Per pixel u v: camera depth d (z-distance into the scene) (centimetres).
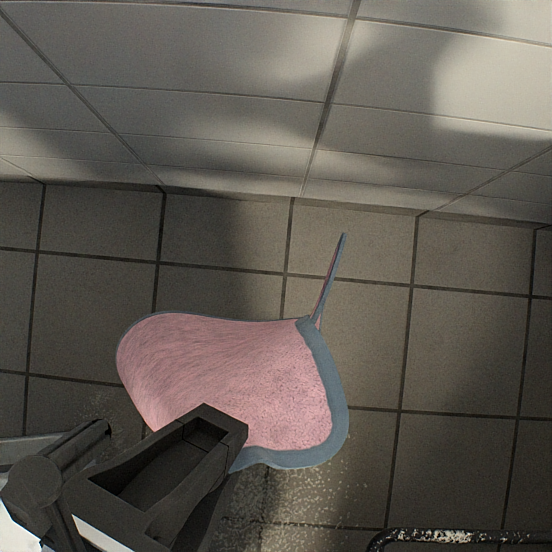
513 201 103.6
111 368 131.5
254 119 70.9
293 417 30.9
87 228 132.3
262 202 132.5
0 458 117.1
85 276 132.0
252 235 132.3
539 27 39.8
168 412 33.5
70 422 131.2
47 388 131.4
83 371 131.5
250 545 130.5
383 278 132.1
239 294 132.0
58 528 19.0
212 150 88.4
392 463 131.0
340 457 131.1
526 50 43.9
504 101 55.7
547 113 57.2
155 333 49.5
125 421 131.2
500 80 50.7
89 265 132.1
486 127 64.4
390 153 80.5
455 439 131.2
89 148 93.1
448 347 131.7
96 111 72.2
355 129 71.1
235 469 28.0
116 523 21.8
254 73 55.8
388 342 131.7
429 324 131.8
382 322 131.8
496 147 71.7
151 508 22.5
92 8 43.9
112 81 60.8
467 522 130.7
